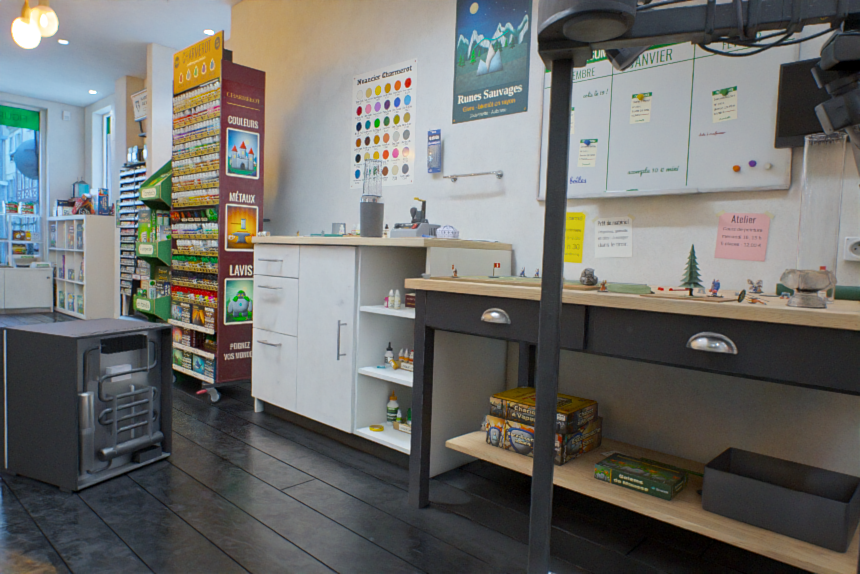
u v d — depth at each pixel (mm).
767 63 1779
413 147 2857
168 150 5002
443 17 2706
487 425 2016
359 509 1875
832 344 1107
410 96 2864
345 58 3212
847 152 1655
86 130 7251
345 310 2391
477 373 2331
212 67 3031
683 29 961
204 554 1569
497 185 2510
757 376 1215
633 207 2093
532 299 1545
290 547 1623
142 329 2118
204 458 2278
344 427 2411
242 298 3132
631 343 1383
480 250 2291
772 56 1769
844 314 1073
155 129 4911
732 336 1229
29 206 6848
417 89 2832
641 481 1640
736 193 1857
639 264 2082
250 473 2144
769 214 1792
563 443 1832
